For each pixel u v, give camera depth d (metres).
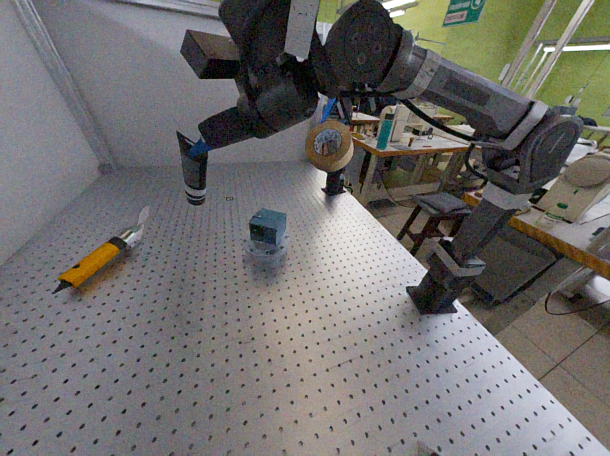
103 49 0.778
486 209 0.363
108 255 0.530
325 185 1.040
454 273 0.414
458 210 1.520
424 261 1.698
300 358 0.402
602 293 1.576
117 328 0.419
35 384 0.341
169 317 0.445
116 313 0.443
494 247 0.898
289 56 0.211
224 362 0.386
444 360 0.421
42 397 0.329
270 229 0.507
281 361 0.395
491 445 0.326
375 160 1.652
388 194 1.977
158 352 0.391
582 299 1.513
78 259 0.549
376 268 0.610
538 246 0.825
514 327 1.286
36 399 0.327
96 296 0.470
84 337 0.402
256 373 0.377
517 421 0.353
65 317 0.429
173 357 0.386
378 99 3.046
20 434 0.296
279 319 0.461
